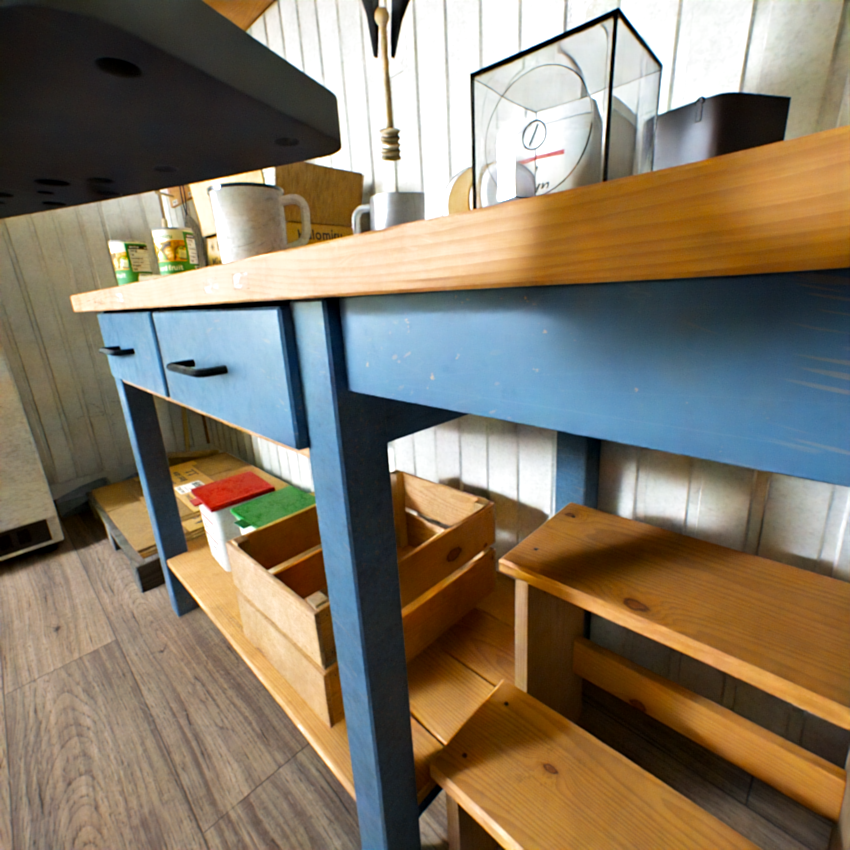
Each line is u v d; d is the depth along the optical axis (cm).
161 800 78.6
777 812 72.4
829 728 70.4
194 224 185.5
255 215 49.9
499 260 20.3
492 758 58.6
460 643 84.4
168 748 87.2
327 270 29.7
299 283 32.5
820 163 12.5
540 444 95.1
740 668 44.7
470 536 88.4
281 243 52.8
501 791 54.8
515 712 64.6
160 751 86.8
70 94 7.7
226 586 105.4
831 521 64.3
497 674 77.2
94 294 83.5
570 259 18.0
